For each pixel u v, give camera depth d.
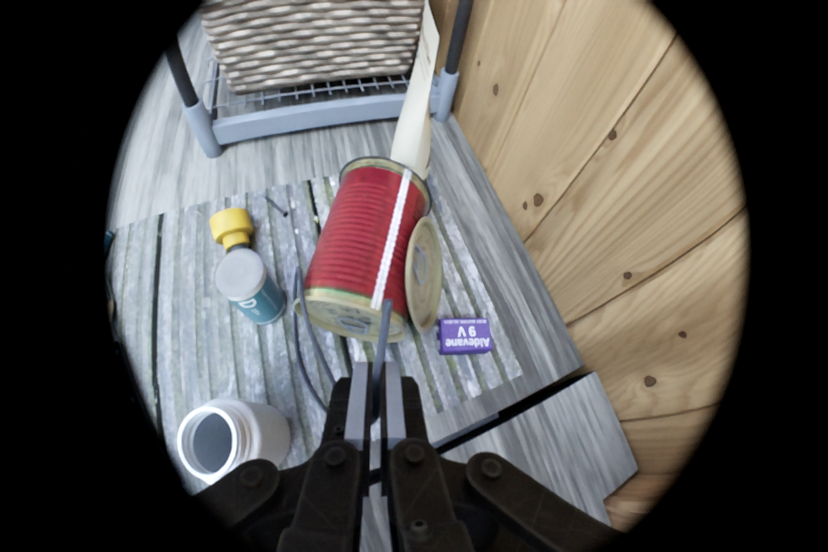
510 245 0.323
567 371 0.267
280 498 0.057
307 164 0.327
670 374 0.189
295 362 0.230
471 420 0.234
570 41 0.209
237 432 0.133
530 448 0.221
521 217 0.324
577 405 0.243
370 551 0.172
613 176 0.207
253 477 0.055
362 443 0.072
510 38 0.270
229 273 0.190
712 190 0.142
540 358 0.269
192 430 0.136
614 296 0.231
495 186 0.359
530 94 0.267
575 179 0.244
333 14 0.271
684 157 0.155
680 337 0.178
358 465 0.063
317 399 0.218
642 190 0.187
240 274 0.191
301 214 0.295
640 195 0.189
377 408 0.103
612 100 0.191
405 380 0.103
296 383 0.223
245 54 0.270
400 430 0.076
